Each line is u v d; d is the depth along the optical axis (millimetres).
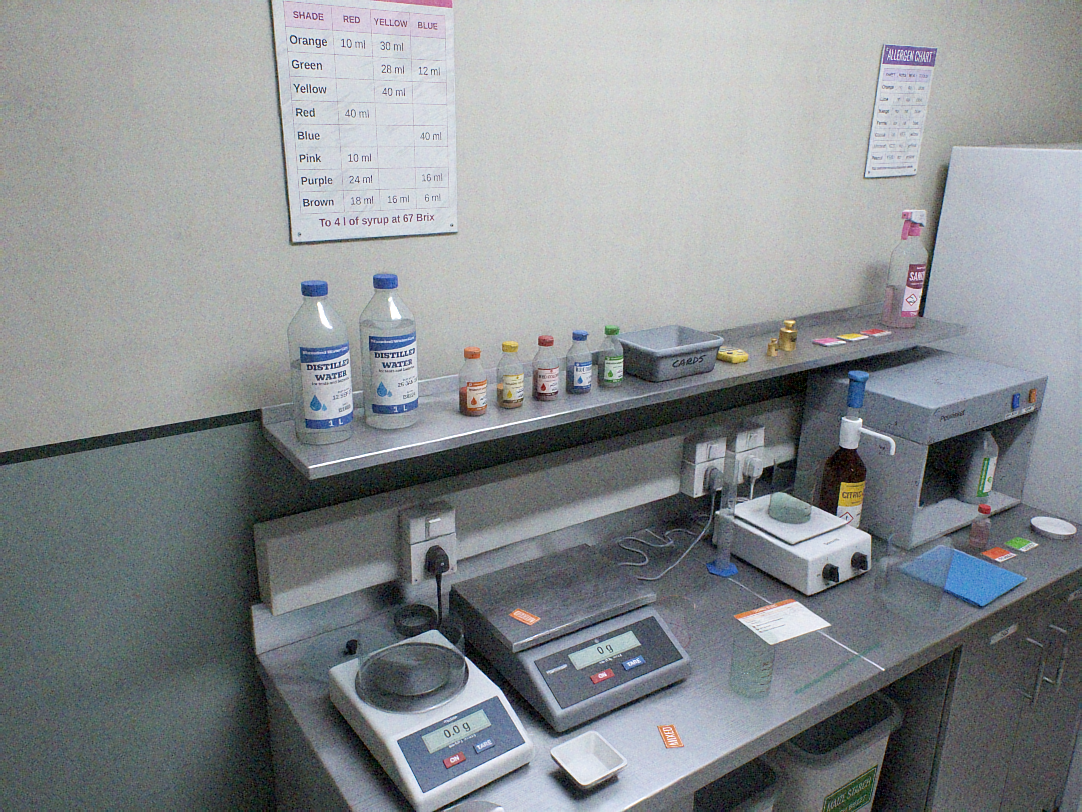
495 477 1670
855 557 1778
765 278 2053
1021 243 2144
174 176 1269
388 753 1217
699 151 1825
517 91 1544
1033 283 2137
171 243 1292
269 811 1676
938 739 1788
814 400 2060
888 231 2269
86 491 1323
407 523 1516
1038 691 1863
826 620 1664
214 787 1593
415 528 1518
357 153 1404
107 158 1216
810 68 1941
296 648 1549
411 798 1177
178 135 1257
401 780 1194
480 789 1237
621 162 1718
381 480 1609
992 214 2189
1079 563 1901
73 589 1353
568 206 1675
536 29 1532
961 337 2309
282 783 1562
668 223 1833
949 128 2290
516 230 1624
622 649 1444
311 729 1350
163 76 1227
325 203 1397
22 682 1351
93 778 1459
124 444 1334
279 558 1436
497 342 1670
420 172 1474
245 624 1535
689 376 1727
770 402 2136
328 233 1413
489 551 1763
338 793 1232
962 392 1921
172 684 1490
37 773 1404
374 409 1400
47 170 1181
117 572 1383
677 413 2012
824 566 1736
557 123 1610
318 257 1423
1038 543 1985
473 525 1648
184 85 1244
